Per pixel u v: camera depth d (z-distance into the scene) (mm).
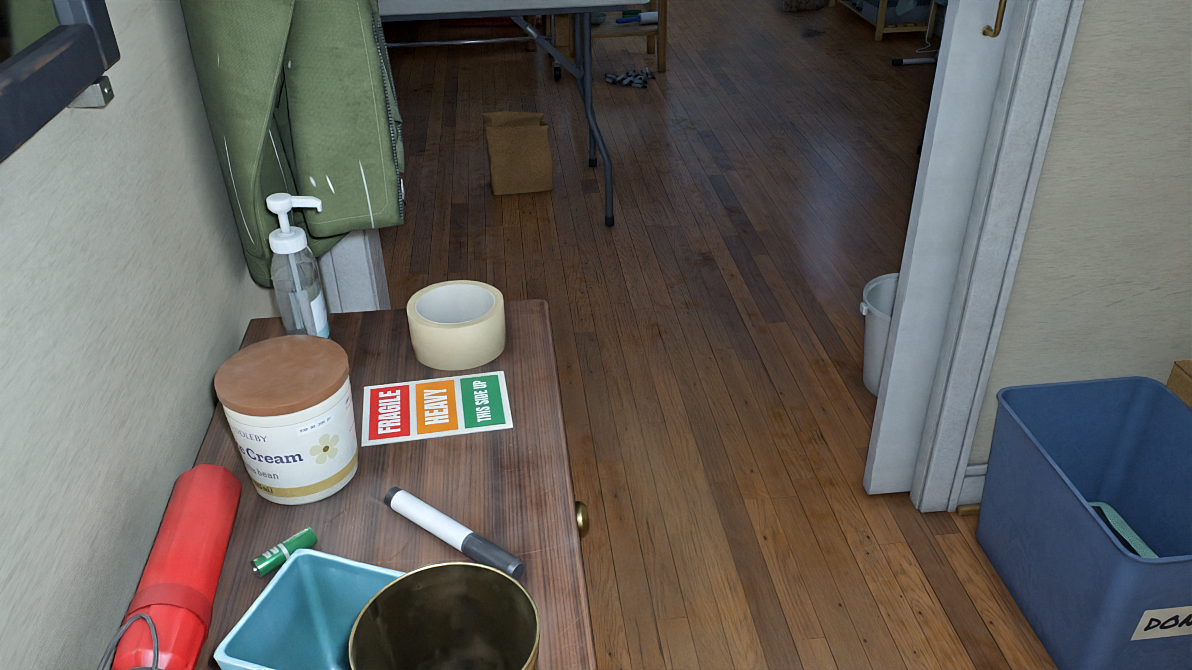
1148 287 1649
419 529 722
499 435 819
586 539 1826
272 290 1156
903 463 1868
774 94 4119
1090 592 1429
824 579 1728
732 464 2008
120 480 686
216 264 945
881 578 1728
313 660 596
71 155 646
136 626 584
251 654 543
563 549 701
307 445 714
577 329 2485
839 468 1991
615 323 2508
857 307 2556
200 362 876
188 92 899
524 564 689
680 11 5433
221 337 944
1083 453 1758
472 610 490
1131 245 1597
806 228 2977
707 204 3146
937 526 1839
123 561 681
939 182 1540
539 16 5391
